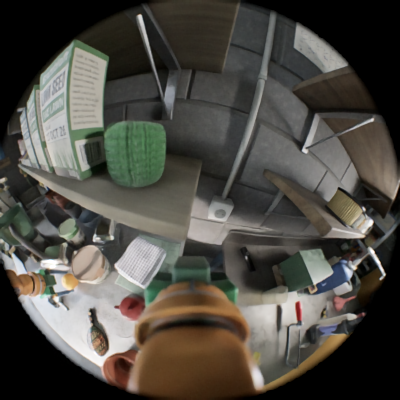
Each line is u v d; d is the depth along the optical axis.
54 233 0.227
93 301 0.145
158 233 0.082
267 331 0.135
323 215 0.088
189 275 0.066
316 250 0.275
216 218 0.347
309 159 0.211
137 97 0.172
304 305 0.175
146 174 0.096
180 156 0.259
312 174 0.236
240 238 0.451
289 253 0.448
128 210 0.074
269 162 0.253
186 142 0.251
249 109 0.178
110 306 0.163
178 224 0.075
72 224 0.241
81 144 0.071
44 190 0.361
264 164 0.259
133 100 0.177
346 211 0.080
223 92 0.162
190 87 0.164
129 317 0.141
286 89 0.115
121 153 0.069
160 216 0.077
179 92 0.170
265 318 0.181
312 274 0.180
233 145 0.243
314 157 0.205
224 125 0.214
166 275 0.086
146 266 0.282
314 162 0.210
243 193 0.329
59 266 0.130
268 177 0.241
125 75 0.122
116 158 0.072
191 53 0.075
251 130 0.195
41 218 0.215
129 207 0.077
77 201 0.076
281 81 0.105
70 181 0.081
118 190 0.092
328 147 0.160
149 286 0.060
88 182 0.090
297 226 0.407
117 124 0.058
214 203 0.309
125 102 0.180
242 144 0.220
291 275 0.260
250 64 0.099
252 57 0.084
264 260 0.409
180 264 0.074
